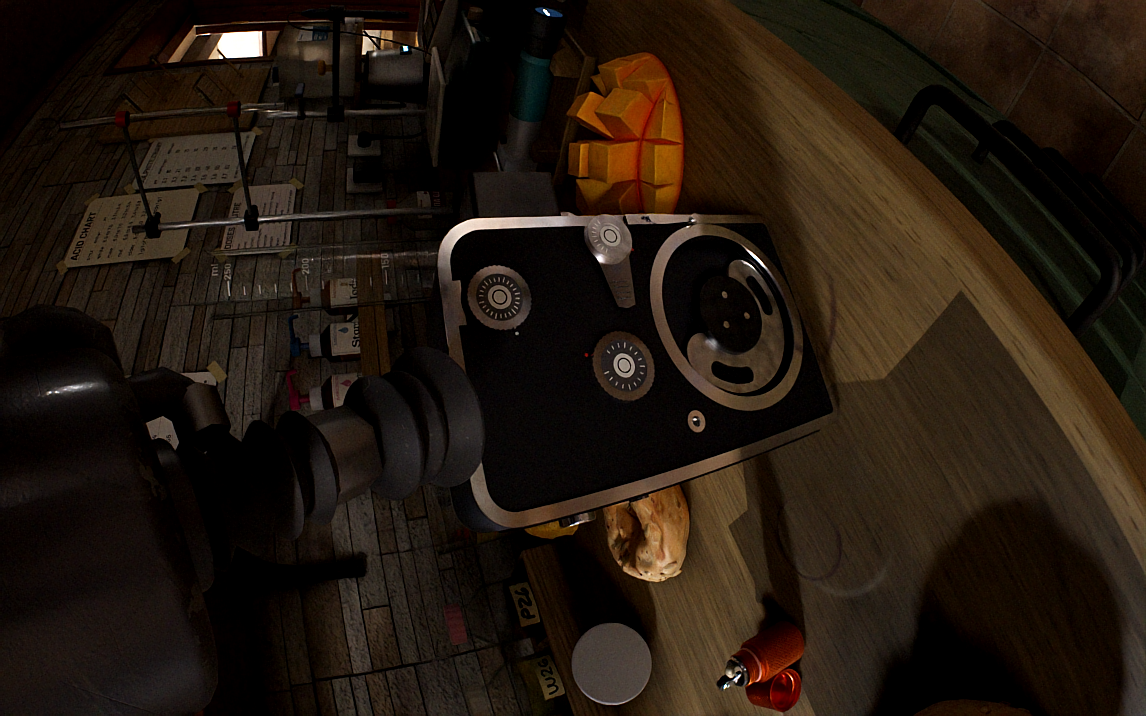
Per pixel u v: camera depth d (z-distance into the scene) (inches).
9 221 25.11
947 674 5.17
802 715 7.78
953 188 8.36
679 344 7.26
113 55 45.26
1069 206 6.01
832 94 7.91
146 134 36.78
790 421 7.03
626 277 6.96
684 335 7.37
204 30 72.16
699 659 11.15
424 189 44.11
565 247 6.87
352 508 24.22
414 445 2.79
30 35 32.74
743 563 9.70
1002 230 7.92
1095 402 3.98
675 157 10.95
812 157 7.79
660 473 5.93
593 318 6.55
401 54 41.88
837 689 7.08
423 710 18.31
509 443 5.42
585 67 14.51
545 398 5.82
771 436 6.74
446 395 3.19
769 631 8.10
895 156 6.76
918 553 5.98
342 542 22.79
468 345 5.75
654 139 11.09
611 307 6.73
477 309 5.89
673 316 7.44
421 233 40.27
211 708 10.69
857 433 7.17
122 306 26.10
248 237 33.79
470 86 24.67
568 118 15.63
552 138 16.77
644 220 7.60
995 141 7.16
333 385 20.78
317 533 22.62
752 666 7.46
